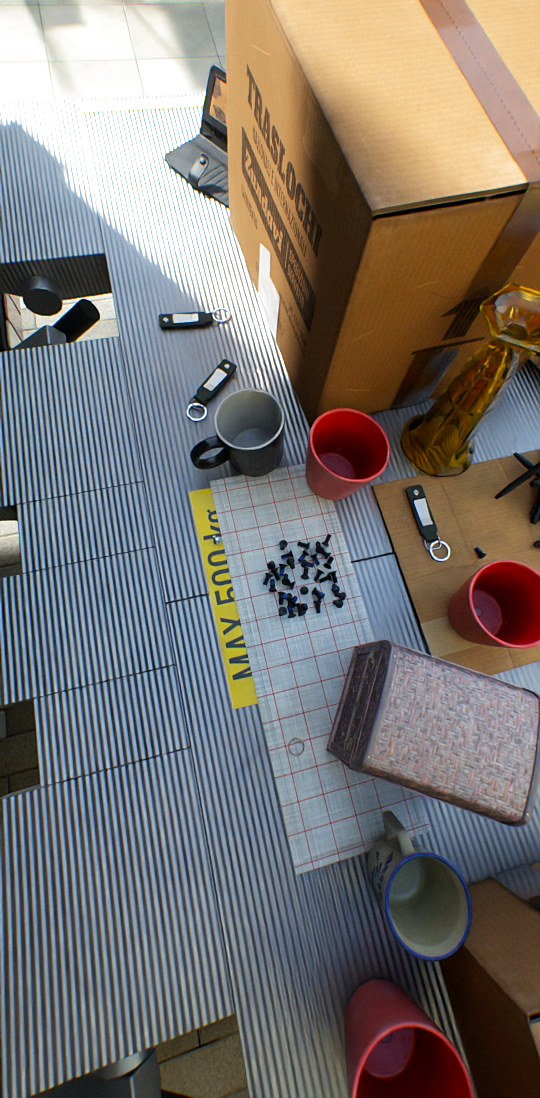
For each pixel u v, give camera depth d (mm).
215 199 857
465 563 664
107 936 501
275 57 487
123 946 499
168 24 2379
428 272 476
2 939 494
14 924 498
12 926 498
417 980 511
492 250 474
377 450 632
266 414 657
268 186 602
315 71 439
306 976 504
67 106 900
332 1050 487
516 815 420
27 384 704
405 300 505
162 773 554
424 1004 505
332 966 509
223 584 632
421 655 466
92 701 572
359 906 528
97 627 601
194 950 503
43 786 540
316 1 471
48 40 2262
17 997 481
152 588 623
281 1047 485
